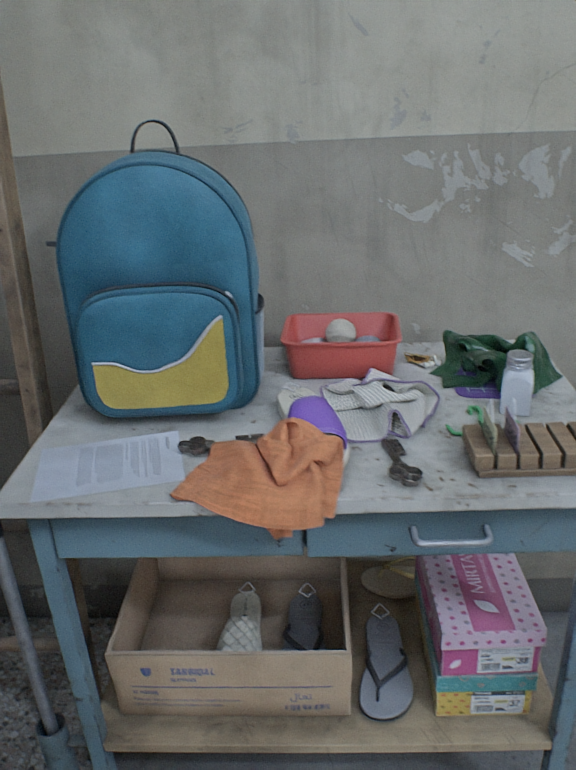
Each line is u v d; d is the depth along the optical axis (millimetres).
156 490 937
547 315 1396
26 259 1137
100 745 1165
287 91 1237
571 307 1387
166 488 941
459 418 1082
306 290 1393
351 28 1189
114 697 1256
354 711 1205
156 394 1062
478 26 1180
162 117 1263
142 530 974
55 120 1271
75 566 1297
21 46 1219
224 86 1237
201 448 1005
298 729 1177
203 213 1001
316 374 1234
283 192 1313
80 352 1046
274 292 1397
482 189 1296
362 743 1146
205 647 1349
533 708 1189
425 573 1248
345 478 942
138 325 1020
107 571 1717
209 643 1358
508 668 1134
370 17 1181
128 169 984
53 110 1264
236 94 1242
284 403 1113
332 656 1138
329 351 1207
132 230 1007
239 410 1145
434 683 1167
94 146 1289
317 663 1145
